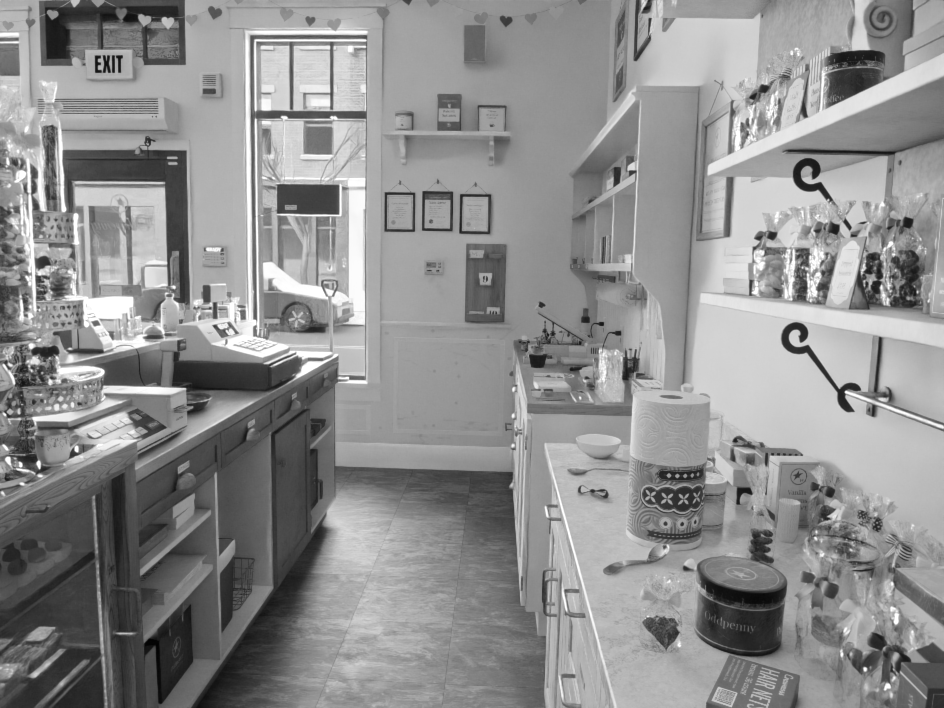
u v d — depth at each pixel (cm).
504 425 484.1
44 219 140.6
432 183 466.7
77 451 158.9
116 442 160.5
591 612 106.2
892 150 119.2
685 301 252.0
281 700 226.6
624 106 261.2
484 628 275.2
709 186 228.0
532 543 265.5
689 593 112.9
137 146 471.1
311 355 364.0
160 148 470.5
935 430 108.3
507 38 453.2
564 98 456.1
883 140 110.5
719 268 217.7
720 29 221.1
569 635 156.4
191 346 272.7
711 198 225.6
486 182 464.9
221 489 277.7
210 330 279.4
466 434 485.5
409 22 454.9
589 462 188.4
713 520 140.6
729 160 143.6
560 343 459.8
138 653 166.1
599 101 455.3
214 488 221.1
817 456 148.3
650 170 247.1
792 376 162.0
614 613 106.0
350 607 289.8
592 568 121.9
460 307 475.7
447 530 376.7
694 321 244.0
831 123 99.4
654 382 270.1
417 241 471.8
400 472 480.0
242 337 300.8
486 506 415.6
